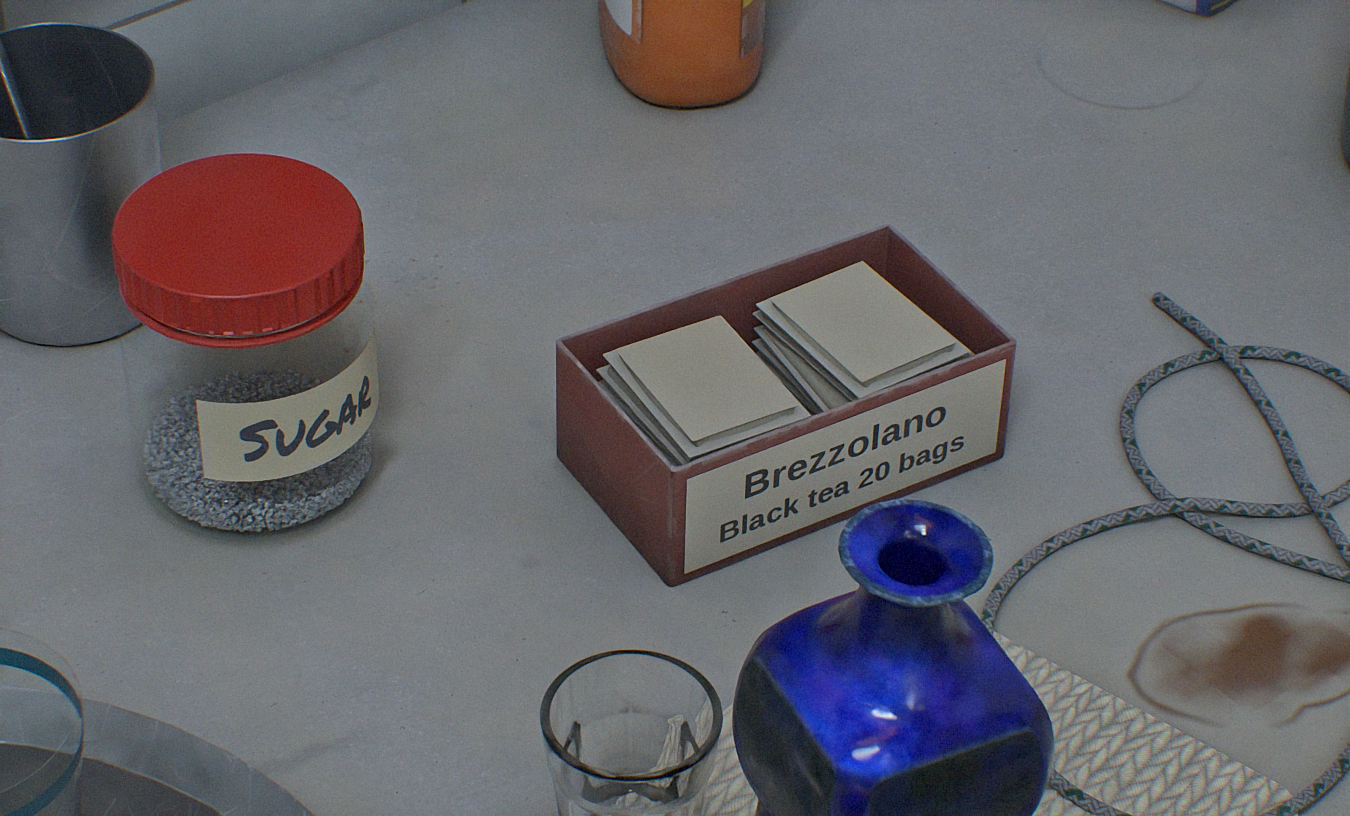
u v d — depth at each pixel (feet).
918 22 4.003
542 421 3.369
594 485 3.251
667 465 3.066
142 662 3.071
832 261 3.367
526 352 3.462
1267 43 3.976
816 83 3.890
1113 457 3.335
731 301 3.320
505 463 3.313
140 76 3.421
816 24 3.996
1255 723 3.027
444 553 3.201
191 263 3.034
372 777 2.954
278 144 3.770
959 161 3.762
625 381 3.199
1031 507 3.270
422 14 3.986
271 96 3.850
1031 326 3.511
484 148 3.769
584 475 3.267
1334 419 3.390
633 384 3.195
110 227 3.364
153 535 3.217
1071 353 3.474
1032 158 3.769
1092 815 2.908
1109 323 3.517
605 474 3.214
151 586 3.157
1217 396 3.418
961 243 3.632
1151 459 3.333
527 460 3.318
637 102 3.851
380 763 2.969
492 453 3.326
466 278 3.566
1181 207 3.694
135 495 3.265
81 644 3.090
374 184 3.708
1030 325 3.512
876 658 2.414
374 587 3.160
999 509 3.267
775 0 4.040
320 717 3.015
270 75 3.872
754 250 3.616
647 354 3.217
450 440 3.342
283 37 3.852
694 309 3.296
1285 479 3.311
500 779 2.955
